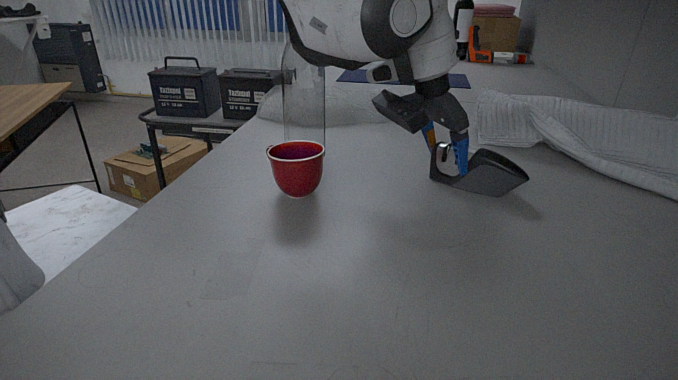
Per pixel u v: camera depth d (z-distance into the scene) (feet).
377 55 1.506
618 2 3.433
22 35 13.881
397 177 2.200
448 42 1.710
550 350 1.177
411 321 1.274
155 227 1.745
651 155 2.304
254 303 1.340
